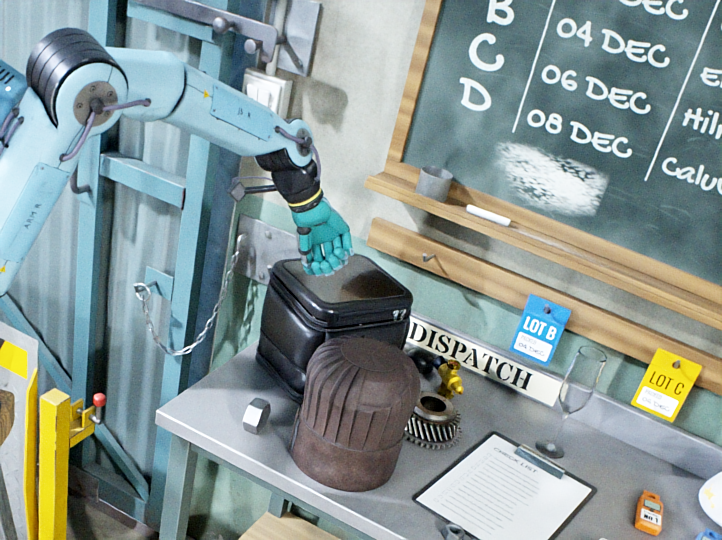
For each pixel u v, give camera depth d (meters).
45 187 1.106
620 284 1.564
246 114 1.221
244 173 1.966
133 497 2.554
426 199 1.673
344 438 1.440
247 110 1.221
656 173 1.517
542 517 1.536
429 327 1.885
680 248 1.557
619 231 1.598
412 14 1.616
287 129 1.294
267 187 1.399
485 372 1.869
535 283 1.732
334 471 1.483
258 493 2.427
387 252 1.857
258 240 2.024
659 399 1.674
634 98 1.477
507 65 1.556
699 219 1.517
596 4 1.435
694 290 1.572
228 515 2.530
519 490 1.585
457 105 1.636
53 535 2.236
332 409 1.422
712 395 1.675
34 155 1.075
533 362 1.834
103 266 2.267
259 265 2.056
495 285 1.770
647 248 1.587
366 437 1.436
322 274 1.483
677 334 1.654
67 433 2.077
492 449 1.669
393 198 1.706
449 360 1.750
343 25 1.692
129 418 2.474
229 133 1.222
